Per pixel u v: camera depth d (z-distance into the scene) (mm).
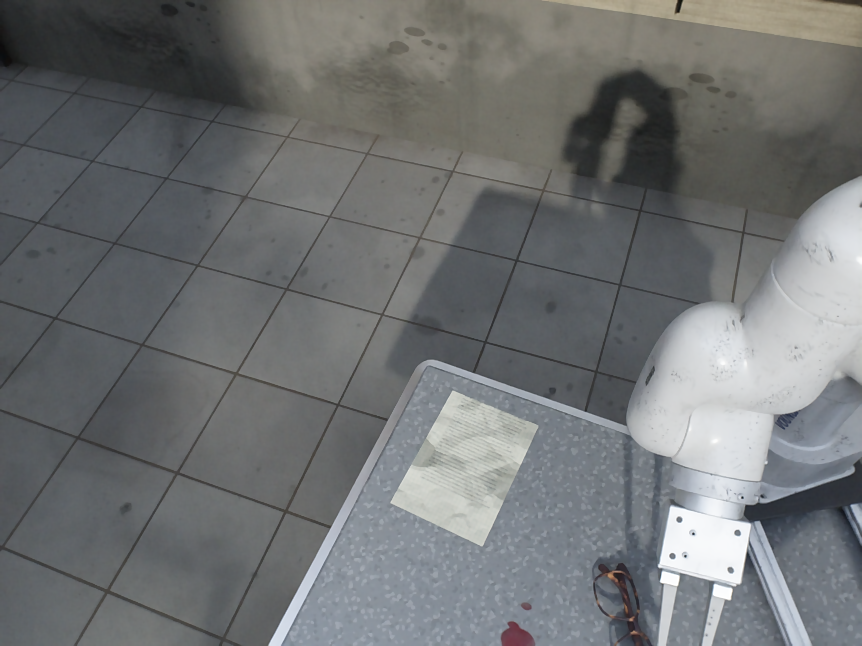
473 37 1945
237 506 1652
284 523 1622
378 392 1805
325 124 2415
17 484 1716
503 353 1850
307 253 2087
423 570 821
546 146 2162
